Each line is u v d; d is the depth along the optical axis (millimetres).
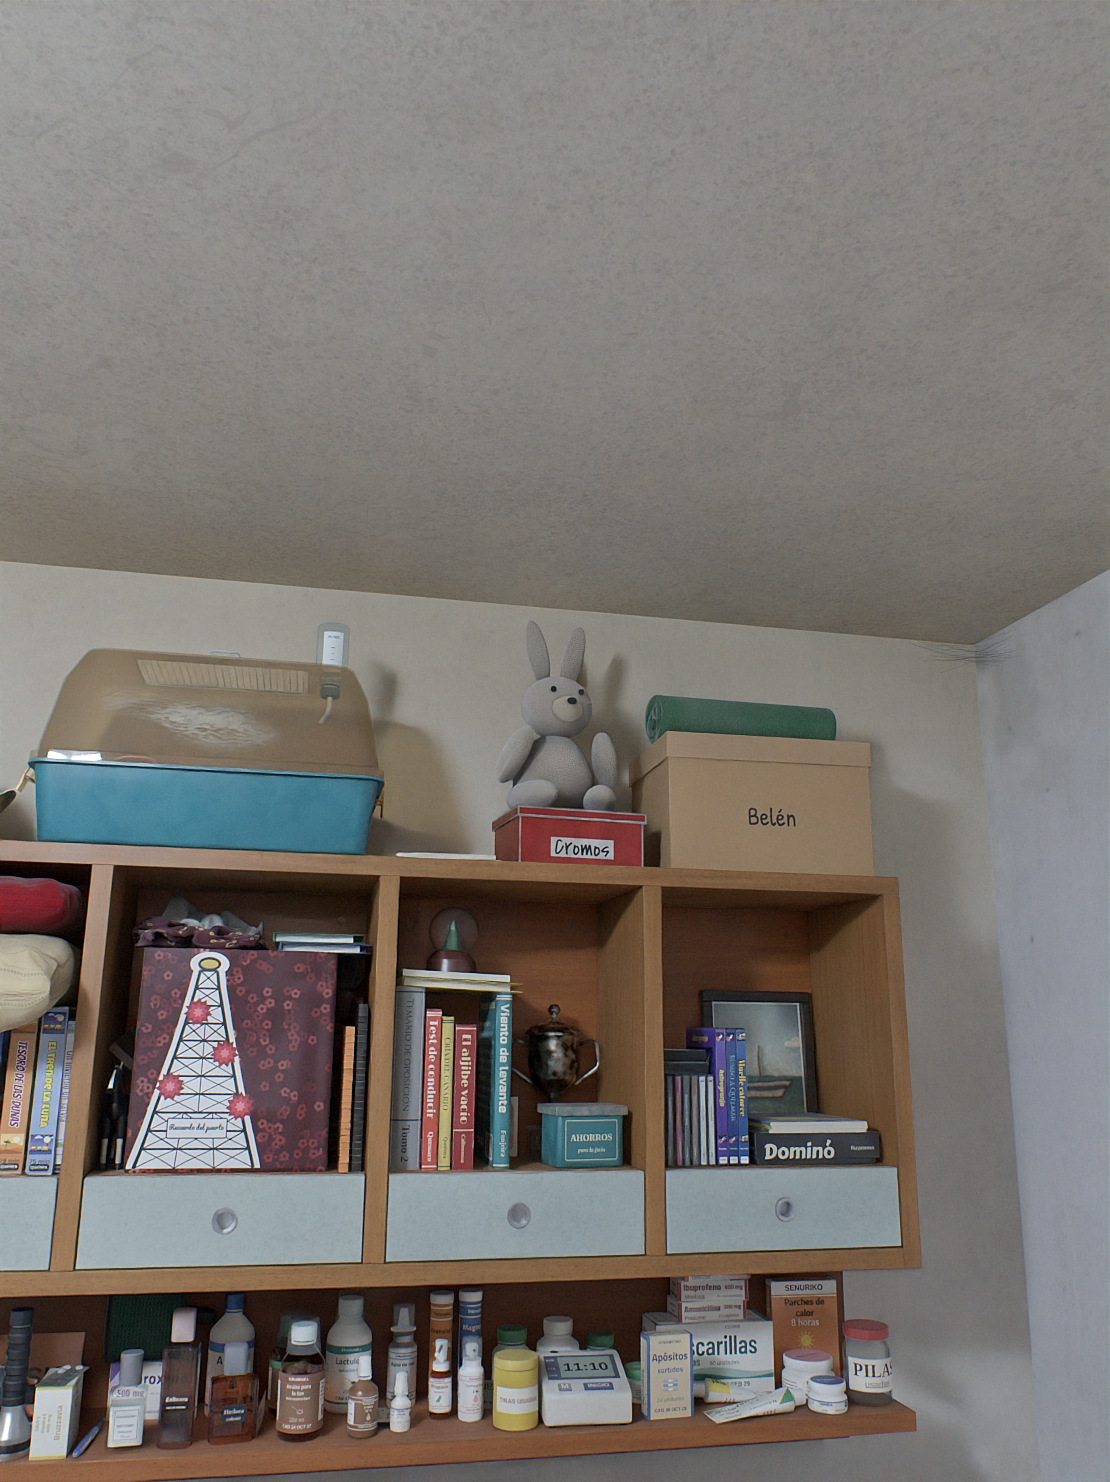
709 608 1997
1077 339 1209
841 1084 1805
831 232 1052
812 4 816
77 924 1510
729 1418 1537
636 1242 1521
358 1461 1425
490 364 1270
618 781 1955
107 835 1495
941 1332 1845
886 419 1373
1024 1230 1908
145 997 1498
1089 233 1047
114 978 1559
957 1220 1895
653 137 942
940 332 1200
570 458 1478
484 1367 1673
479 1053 1727
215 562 1823
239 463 1500
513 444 1444
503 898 1824
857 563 1797
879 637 2130
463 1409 1529
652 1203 1536
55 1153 1429
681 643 2042
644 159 966
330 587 1922
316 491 1577
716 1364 1663
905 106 906
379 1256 1450
